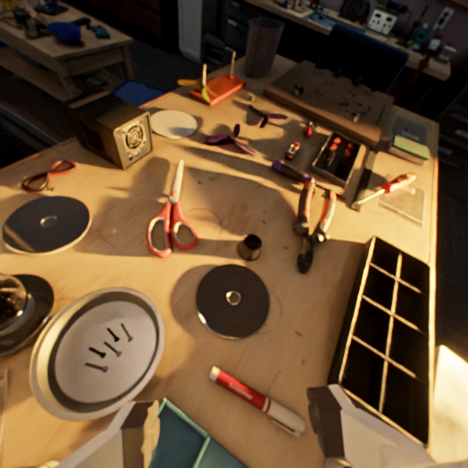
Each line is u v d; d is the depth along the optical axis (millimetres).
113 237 334
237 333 286
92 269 302
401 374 286
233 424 240
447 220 1885
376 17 1802
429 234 463
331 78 796
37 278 269
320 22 1725
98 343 247
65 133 1654
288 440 241
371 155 589
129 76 1819
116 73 2249
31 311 249
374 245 409
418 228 465
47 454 206
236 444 232
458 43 1823
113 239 332
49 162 390
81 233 323
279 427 245
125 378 234
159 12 2395
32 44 1359
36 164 383
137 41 2739
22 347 236
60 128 1673
